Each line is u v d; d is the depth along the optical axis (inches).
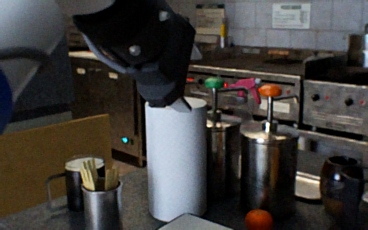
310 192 40.40
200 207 35.93
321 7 119.83
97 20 17.29
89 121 81.49
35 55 11.79
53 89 76.91
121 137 147.69
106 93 146.41
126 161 152.44
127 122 141.46
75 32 200.59
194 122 33.91
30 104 73.94
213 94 39.18
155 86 21.28
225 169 38.69
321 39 121.39
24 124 75.75
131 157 156.43
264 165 34.46
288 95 37.34
